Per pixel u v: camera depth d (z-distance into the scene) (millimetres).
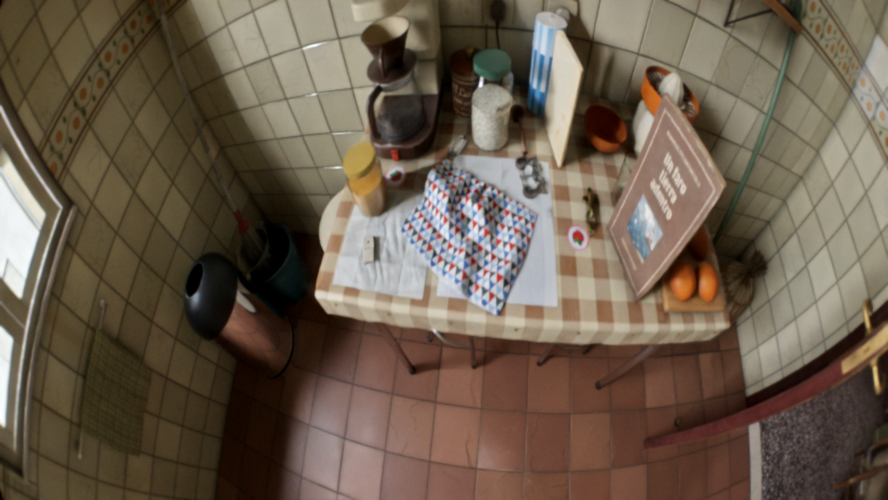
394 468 1029
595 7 573
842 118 332
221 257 820
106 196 431
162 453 620
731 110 626
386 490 990
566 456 1014
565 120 561
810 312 575
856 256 305
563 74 535
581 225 568
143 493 455
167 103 680
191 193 889
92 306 367
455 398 1147
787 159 630
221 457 984
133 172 555
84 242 335
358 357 1233
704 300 461
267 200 1331
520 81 771
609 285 509
